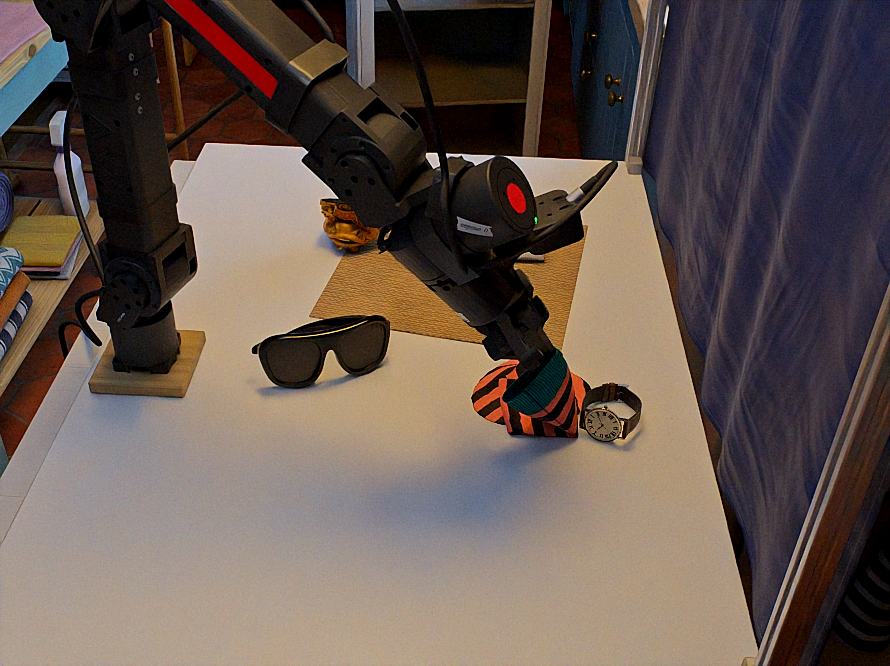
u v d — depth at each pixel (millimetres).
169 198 888
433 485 888
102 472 890
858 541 609
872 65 617
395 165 738
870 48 619
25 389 2288
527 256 1171
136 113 819
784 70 775
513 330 804
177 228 914
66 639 751
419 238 757
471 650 753
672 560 827
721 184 969
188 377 981
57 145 2294
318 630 763
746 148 911
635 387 1003
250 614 773
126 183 847
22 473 890
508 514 863
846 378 624
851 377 616
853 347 615
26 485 879
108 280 916
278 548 826
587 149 2847
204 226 1226
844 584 629
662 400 988
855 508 584
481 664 743
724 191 962
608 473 906
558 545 837
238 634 759
